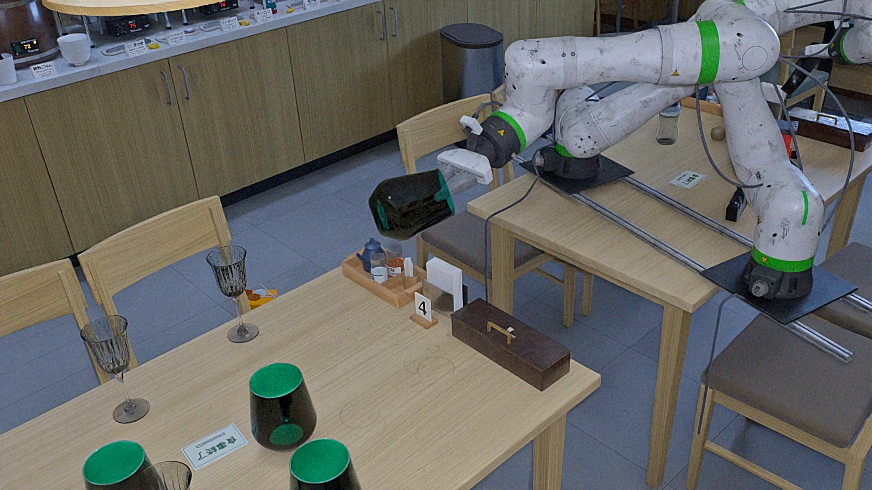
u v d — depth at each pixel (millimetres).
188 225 2225
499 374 1665
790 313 1758
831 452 1910
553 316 3031
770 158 1843
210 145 3654
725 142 2607
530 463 2400
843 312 2254
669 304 1966
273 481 1440
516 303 3114
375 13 4040
